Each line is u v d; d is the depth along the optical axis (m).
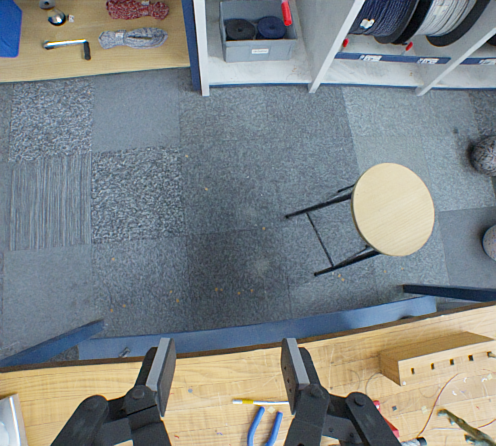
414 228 0.890
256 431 0.512
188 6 1.002
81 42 1.323
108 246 1.387
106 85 1.527
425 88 1.631
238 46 1.397
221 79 1.502
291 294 1.434
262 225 1.477
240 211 1.479
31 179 1.402
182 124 1.528
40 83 1.494
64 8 1.368
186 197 1.465
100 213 1.410
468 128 1.716
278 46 1.436
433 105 1.716
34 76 1.291
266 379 0.531
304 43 1.590
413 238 0.884
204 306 1.386
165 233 1.425
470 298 1.036
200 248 1.430
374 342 0.561
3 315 1.280
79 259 1.362
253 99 1.591
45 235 1.363
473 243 1.581
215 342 1.174
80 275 1.350
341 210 1.531
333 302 1.446
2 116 1.442
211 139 1.528
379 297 1.473
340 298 1.453
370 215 0.882
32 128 1.447
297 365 0.135
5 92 1.466
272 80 1.531
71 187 1.416
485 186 1.656
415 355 0.498
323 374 0.542
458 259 1.554
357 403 0.109
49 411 0.483
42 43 1.324
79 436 0.092
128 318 1.341
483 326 0.589
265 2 1.436
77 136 1.463
